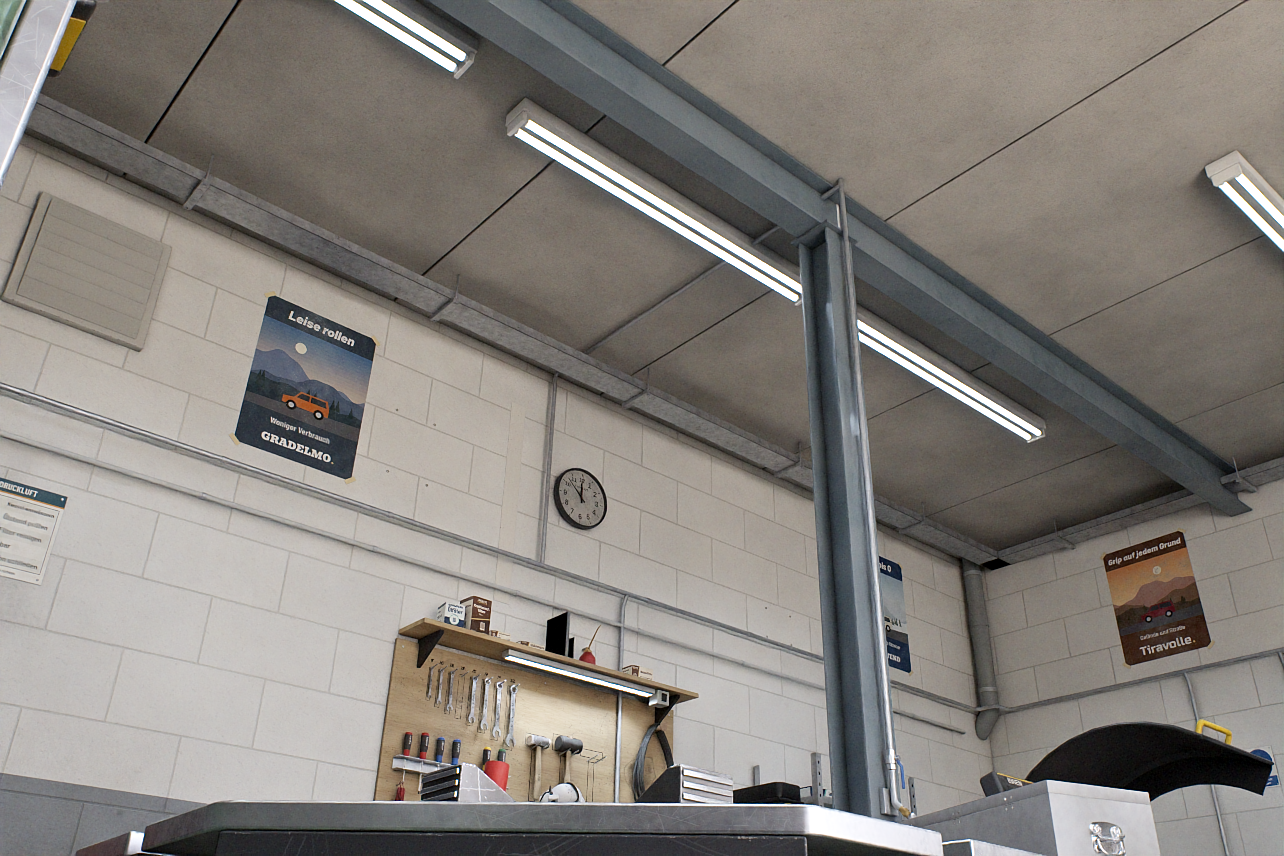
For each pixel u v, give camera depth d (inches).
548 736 184.45
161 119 160.22
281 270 183.68
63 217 160.05
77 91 154.98
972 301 191.25
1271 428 229.37
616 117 144.38
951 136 159.00
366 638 169.56
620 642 201.79
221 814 22.30
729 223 176.59
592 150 159.95
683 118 151.50
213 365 169.13
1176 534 253.01
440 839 21.73
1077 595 266.82
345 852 21.74
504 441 202.49
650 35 144.39
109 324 158.83
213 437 164.85
